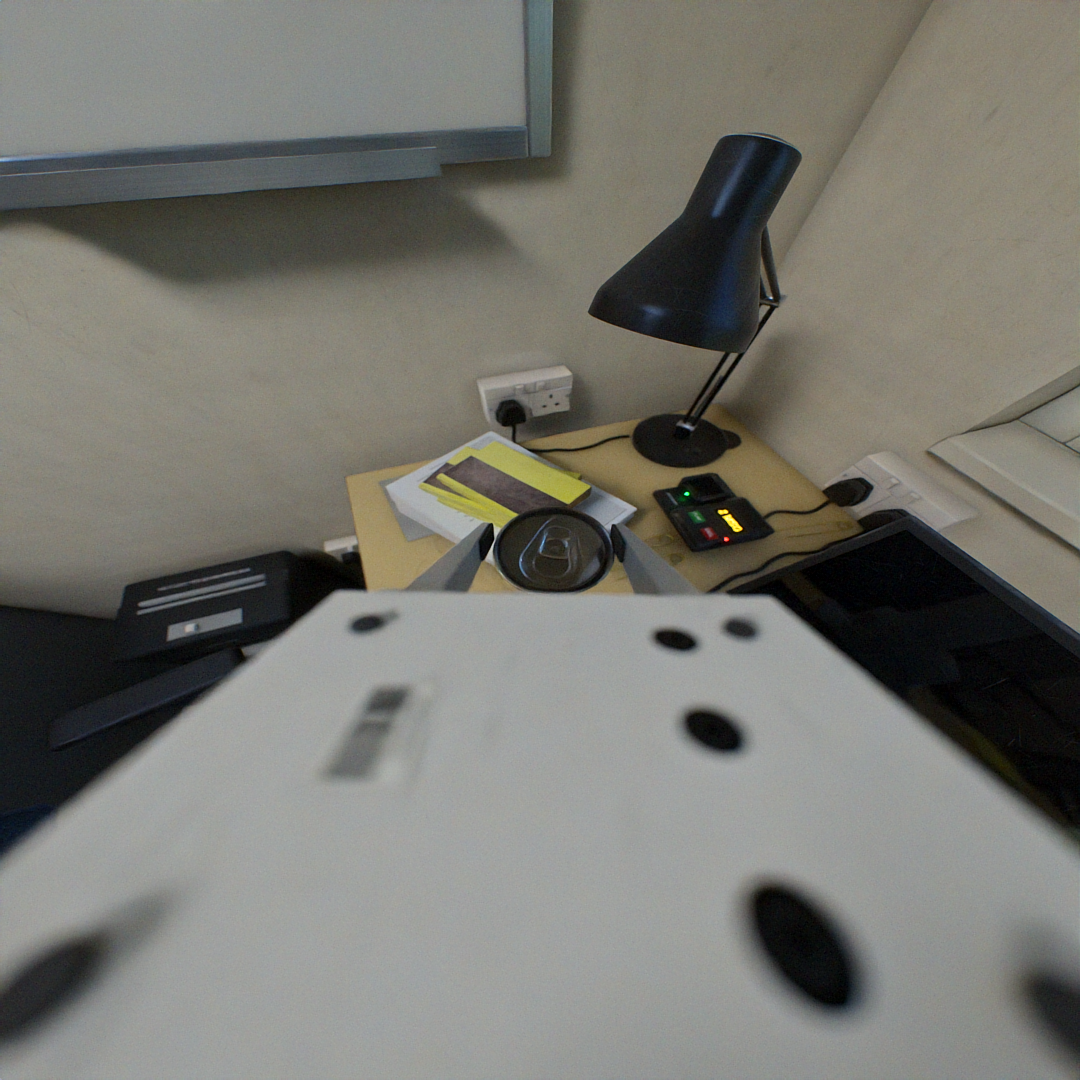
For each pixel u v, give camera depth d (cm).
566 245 42.2
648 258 24.8
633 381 67.0
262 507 70.8
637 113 33.4
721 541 51.1
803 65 33.5
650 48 30.0
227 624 72.8
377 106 28.1
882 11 31.7
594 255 44.1
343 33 24.8
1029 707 26.9
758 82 33.8
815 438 58.4
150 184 26.0
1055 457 39.0
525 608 7.8
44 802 70.5
